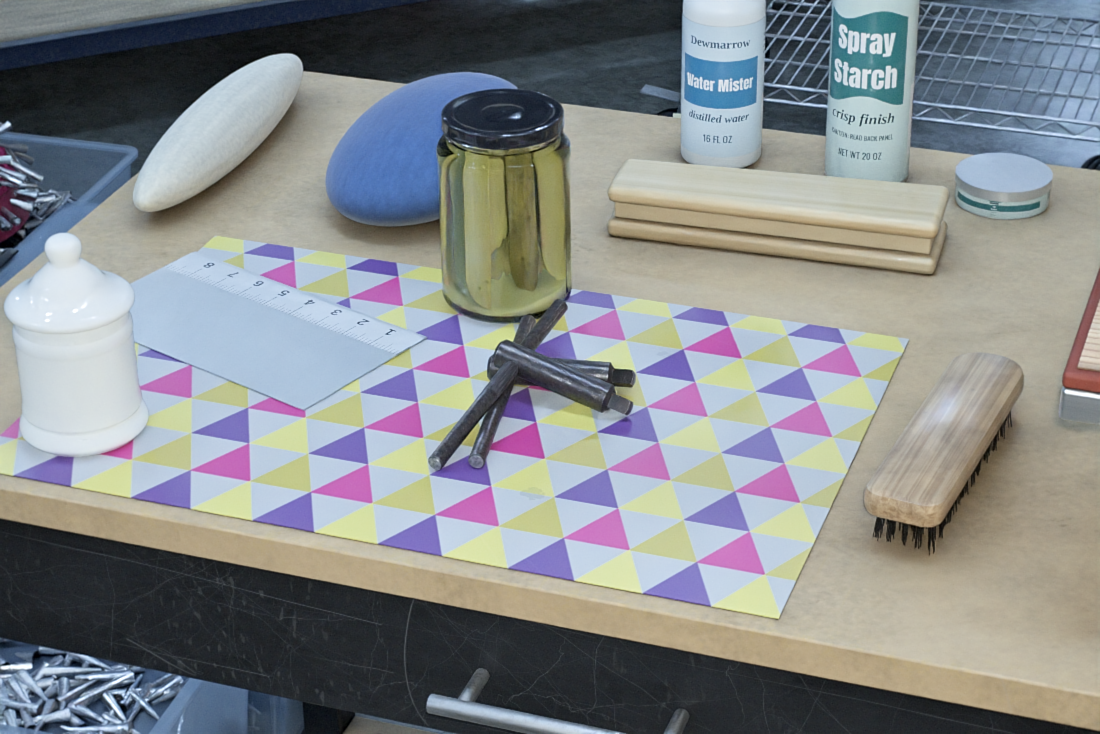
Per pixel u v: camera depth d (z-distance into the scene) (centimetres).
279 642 153.1
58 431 154.8
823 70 436.7
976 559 144.1
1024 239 182.0
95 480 153.1
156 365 166.3
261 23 415.9
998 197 184.1
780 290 175.1
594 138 199.6
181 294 175.2
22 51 400.9
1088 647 136.2
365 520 148.6
